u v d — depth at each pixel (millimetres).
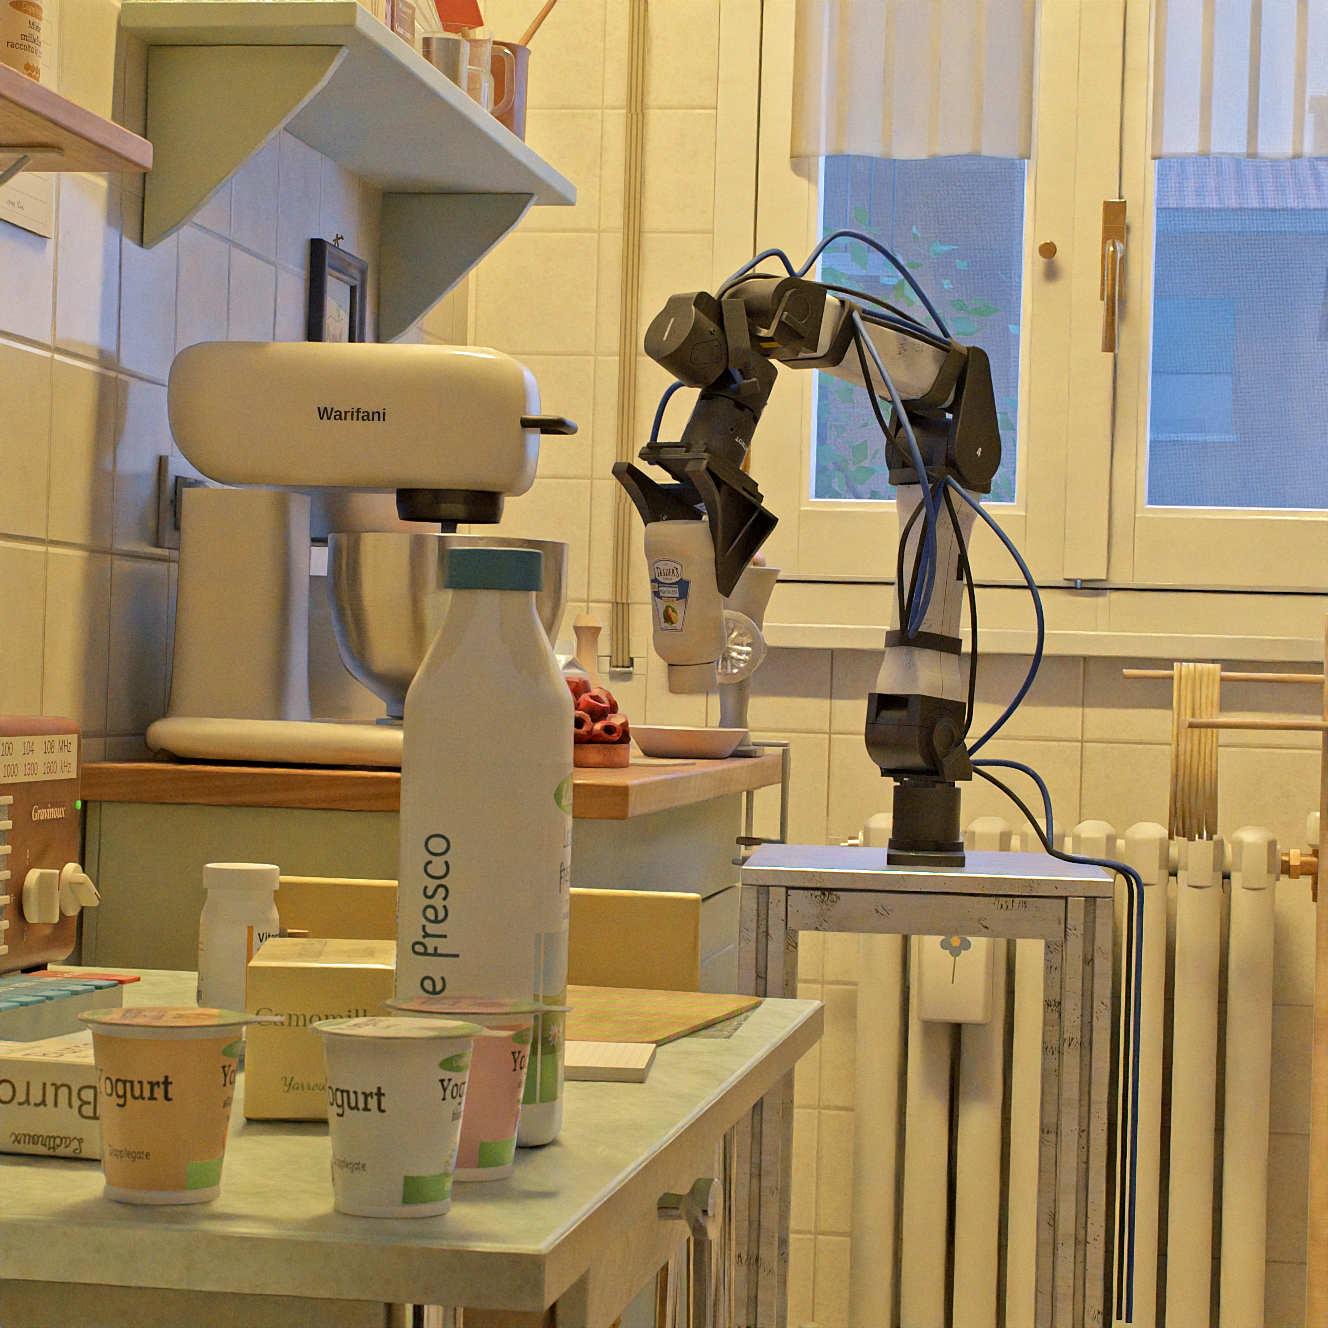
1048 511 3732
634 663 3802
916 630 2824
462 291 3815
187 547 2602
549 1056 1346
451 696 1340
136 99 2616
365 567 2538
